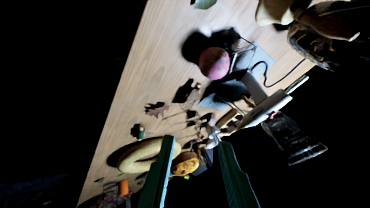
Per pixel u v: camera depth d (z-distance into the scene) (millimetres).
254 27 306
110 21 849
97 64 1018
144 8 205
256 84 383
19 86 941
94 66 1022
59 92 1078
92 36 871
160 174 92
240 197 83
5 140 1242
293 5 233
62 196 2832
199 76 364
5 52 781
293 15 240
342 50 228
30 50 813
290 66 502
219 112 586
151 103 378
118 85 293
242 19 279
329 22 199
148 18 216
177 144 594
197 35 270
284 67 492
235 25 284
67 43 852
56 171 1981
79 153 1838
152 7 207
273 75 508
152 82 321
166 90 360
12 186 1865
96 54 962
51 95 1074
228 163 105
